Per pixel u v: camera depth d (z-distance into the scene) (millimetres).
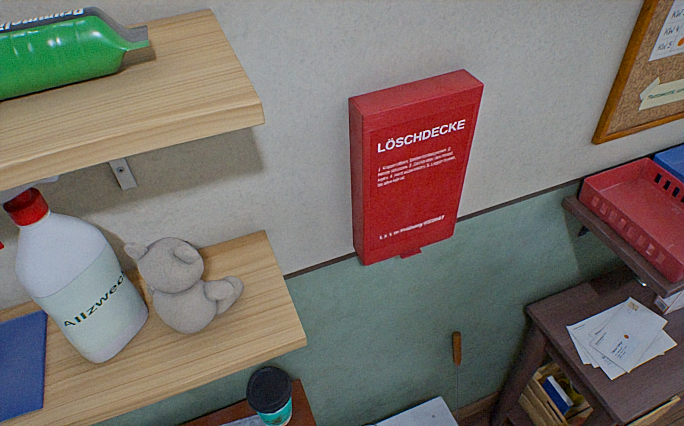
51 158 297
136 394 519
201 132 326
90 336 510
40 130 313
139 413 909
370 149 607
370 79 596
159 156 555
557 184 933
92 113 325
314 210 717
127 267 651
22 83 332
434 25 580
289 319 581
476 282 1083
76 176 531
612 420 1072
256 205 664
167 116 317
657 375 1078
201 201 623
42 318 591
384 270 904
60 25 324
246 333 570
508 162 824
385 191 673
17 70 323
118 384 529
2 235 542
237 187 630
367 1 525
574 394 1566
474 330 1265
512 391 1520
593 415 1138
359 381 1202
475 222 912
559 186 939
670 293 793
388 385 1293
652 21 707
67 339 523
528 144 811
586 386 1159
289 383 867
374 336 1071
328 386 1151
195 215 635
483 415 1790
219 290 538
